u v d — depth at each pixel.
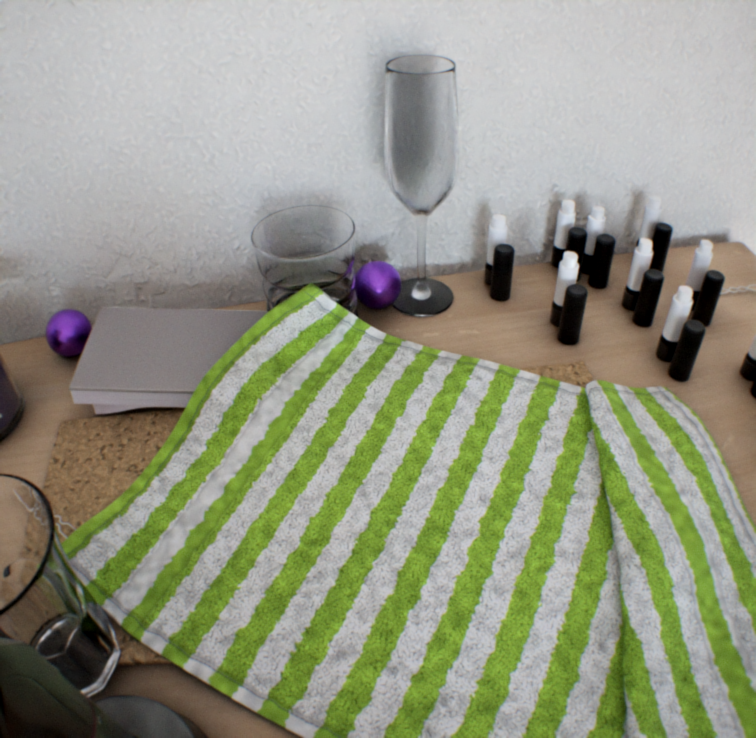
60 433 0.478
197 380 0.479
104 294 0.590
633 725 0.292
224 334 0.526
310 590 0.372
